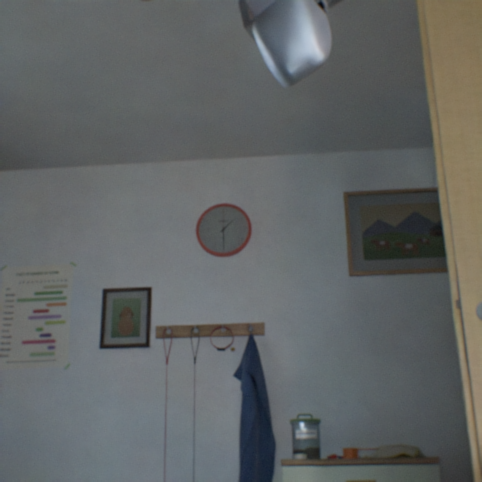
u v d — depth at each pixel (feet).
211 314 13.007
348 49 10.738
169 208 13.827
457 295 5.995
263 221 13.534
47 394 12.804
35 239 13.890
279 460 12.009
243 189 13.807
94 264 13.582
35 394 12.826
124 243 13.669
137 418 12.493
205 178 13.972
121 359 12.888
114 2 9.691
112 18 10.007
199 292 13.176
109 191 14.088
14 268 13.719
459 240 6.088
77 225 13.902
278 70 0.758
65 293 13.434
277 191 13.719
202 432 12.297
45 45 10.578
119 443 12.376
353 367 12.417
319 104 12.204
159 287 13.289
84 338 13.095
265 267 13.213
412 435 11.930
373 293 12.836
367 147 13.688
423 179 13.498
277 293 13.018
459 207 6.191
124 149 13.675
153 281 13.342
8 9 9.807
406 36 10.453
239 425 12.274
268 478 11.890
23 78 11.385
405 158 13.685
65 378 12.872
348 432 12.051
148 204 13.903
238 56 10.880
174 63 11.037
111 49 10.685
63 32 10.292
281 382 12.454
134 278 13.401
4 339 13.242
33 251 13.806
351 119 12.688
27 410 12.741
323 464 10.551
